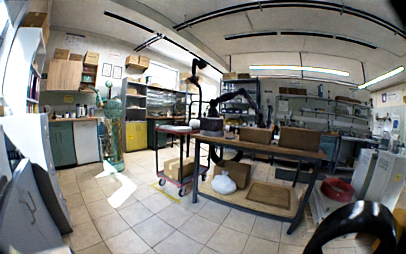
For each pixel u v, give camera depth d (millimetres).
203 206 1322
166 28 1928
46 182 472
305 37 1652
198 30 2324
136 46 2905
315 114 2251
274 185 1374
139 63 2889
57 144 1375
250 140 1014
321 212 641
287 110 2666
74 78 1675
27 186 243
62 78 1466
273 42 2297
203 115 6020
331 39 1283
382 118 1319
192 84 5237
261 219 1044
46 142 600
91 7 1097
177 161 1674
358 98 1431
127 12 1322
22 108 464
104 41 2186
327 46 1561
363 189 515
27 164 312
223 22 1960
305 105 2388
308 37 1622
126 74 2902
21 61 337
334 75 2666
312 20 1124
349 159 1518
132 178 1787
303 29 1462
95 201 1078
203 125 1248
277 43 2287
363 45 705
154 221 1020
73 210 804
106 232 731
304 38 1716
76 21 1261
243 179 1328
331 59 1935
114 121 1834
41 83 1230
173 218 1099
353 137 1359
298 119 2493
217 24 2050
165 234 879
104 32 1975
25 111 500
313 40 1633
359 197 534
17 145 290
